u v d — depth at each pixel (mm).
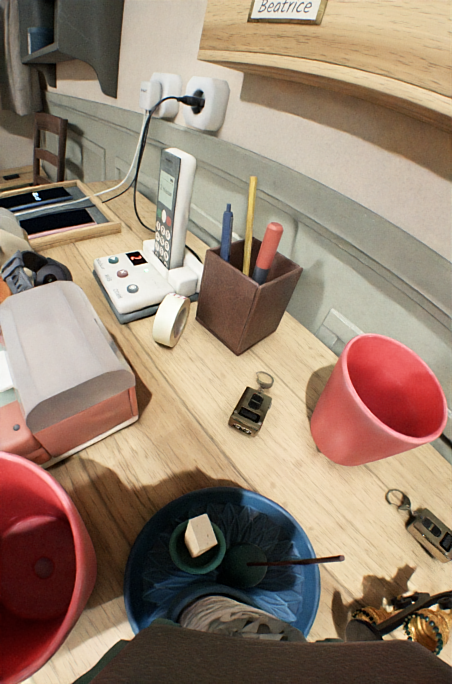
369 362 263
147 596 145
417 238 254
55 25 672
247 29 195
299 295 405
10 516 143
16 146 1370
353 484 243
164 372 280
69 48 404
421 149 213
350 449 217
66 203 463
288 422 275
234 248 299
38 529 152
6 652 75
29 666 59
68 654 111
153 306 322
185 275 327
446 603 125
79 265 361
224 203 442
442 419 196
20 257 230
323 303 379
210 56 239
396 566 194
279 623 71
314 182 301
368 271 311
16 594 121
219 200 448
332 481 241
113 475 201
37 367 173
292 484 232
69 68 715
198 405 264
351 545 203
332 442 232
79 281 339
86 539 102
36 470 109
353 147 260
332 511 221
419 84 135
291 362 331
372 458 214
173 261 330
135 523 182
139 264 341
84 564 91
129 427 232
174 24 337
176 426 244
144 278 325
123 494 194
